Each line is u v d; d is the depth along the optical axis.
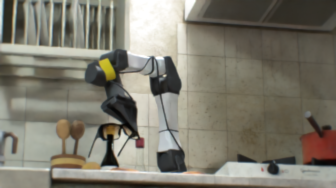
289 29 3.397
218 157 3.156
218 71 3.268
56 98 3.107
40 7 2.963
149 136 3.130
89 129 3.094
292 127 3.253
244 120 3.224
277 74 3.312
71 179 2.414
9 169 2.385
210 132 3.182
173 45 3.277
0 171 2.377
